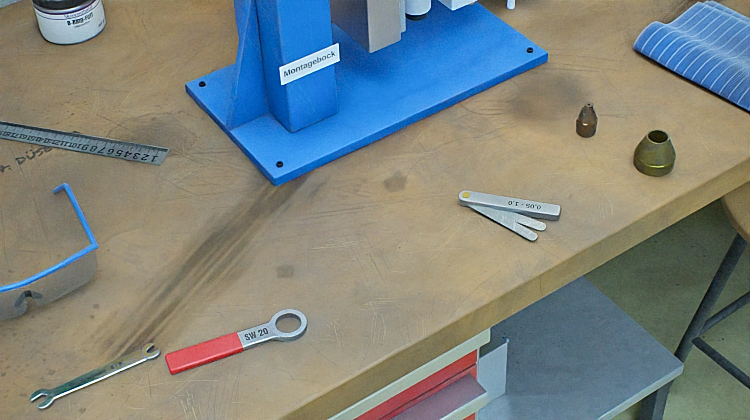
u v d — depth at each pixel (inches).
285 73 45.35
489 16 53.23
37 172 47.09
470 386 45.70
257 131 47.72
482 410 72.05
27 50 53.52
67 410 38.13
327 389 38.37
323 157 46.44
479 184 45.49
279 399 38.12
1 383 39.08
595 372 73.89
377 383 39.80
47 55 53.16
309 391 38.32
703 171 45.53
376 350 39.49
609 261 91.10
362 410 40.97
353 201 45.06
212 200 45.42
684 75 49.69
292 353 39.54
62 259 43.33
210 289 41.90
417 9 49.60
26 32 54.62
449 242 43.19
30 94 51.01
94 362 39.59
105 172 46.92
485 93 49.76
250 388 38.50
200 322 40.75
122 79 51.56
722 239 92.39
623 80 50.06
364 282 41.85
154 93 50.70
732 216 65.42
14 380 39.15
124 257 43.28
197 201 45.41
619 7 54.19
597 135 47.41
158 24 54.67
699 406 80.51
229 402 38.11
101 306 41.50
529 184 45.38
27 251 43.72
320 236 43.70
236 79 46.58
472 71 50.17
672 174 45.48
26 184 46.57
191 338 40.22
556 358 74.86
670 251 91.64
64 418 37.89
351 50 51.68
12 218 45.11
